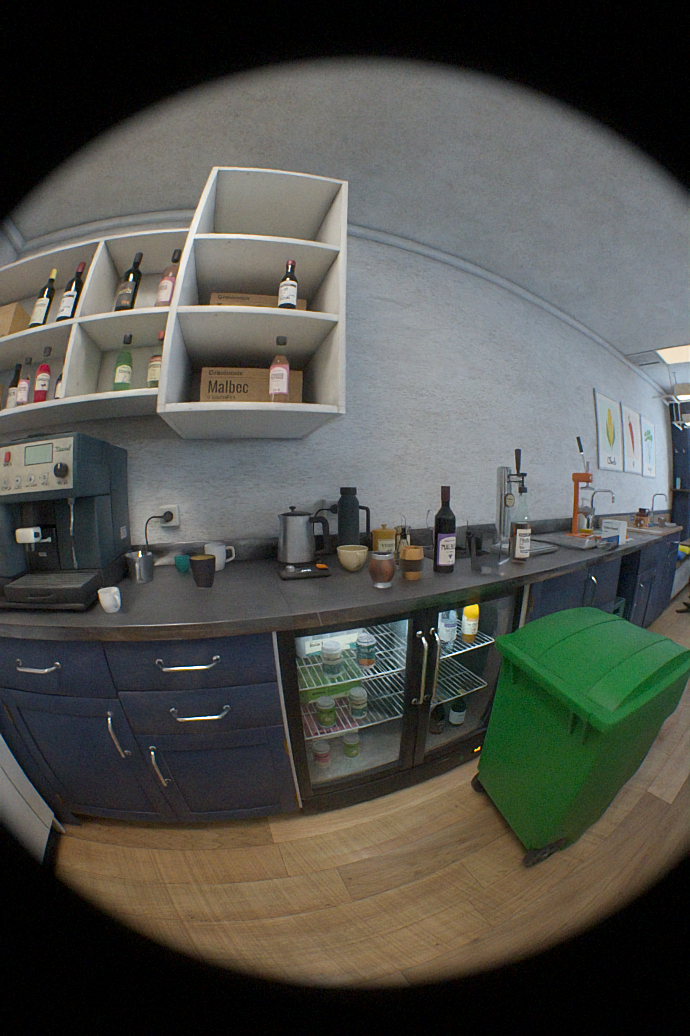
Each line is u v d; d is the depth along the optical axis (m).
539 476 1.932
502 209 1.009
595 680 0.570
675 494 3.155
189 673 0.697
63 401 0.727
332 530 1.453
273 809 0.818
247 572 1.130
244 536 1.313
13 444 0.522
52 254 0.561
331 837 0.813
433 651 1.000
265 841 0.762
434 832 0.818
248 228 0.970
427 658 0.994
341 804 0.949
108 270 0.784
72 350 0.711
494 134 0.533
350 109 0.487
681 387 2.120
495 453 1.763
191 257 0.676
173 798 0.685
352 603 0.844
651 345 1.950
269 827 0.834
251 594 0.898
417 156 0.746
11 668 0.481
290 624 0.763
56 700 0.544
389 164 0.810
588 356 2.118
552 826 0.522
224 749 0.749
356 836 0.820
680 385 2.125
